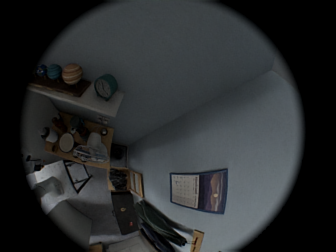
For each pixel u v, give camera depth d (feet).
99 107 0.684
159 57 0.570
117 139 3.668
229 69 0.481
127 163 4.393
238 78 0.535
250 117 0.532
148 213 1.169
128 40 0.270
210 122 1.224
